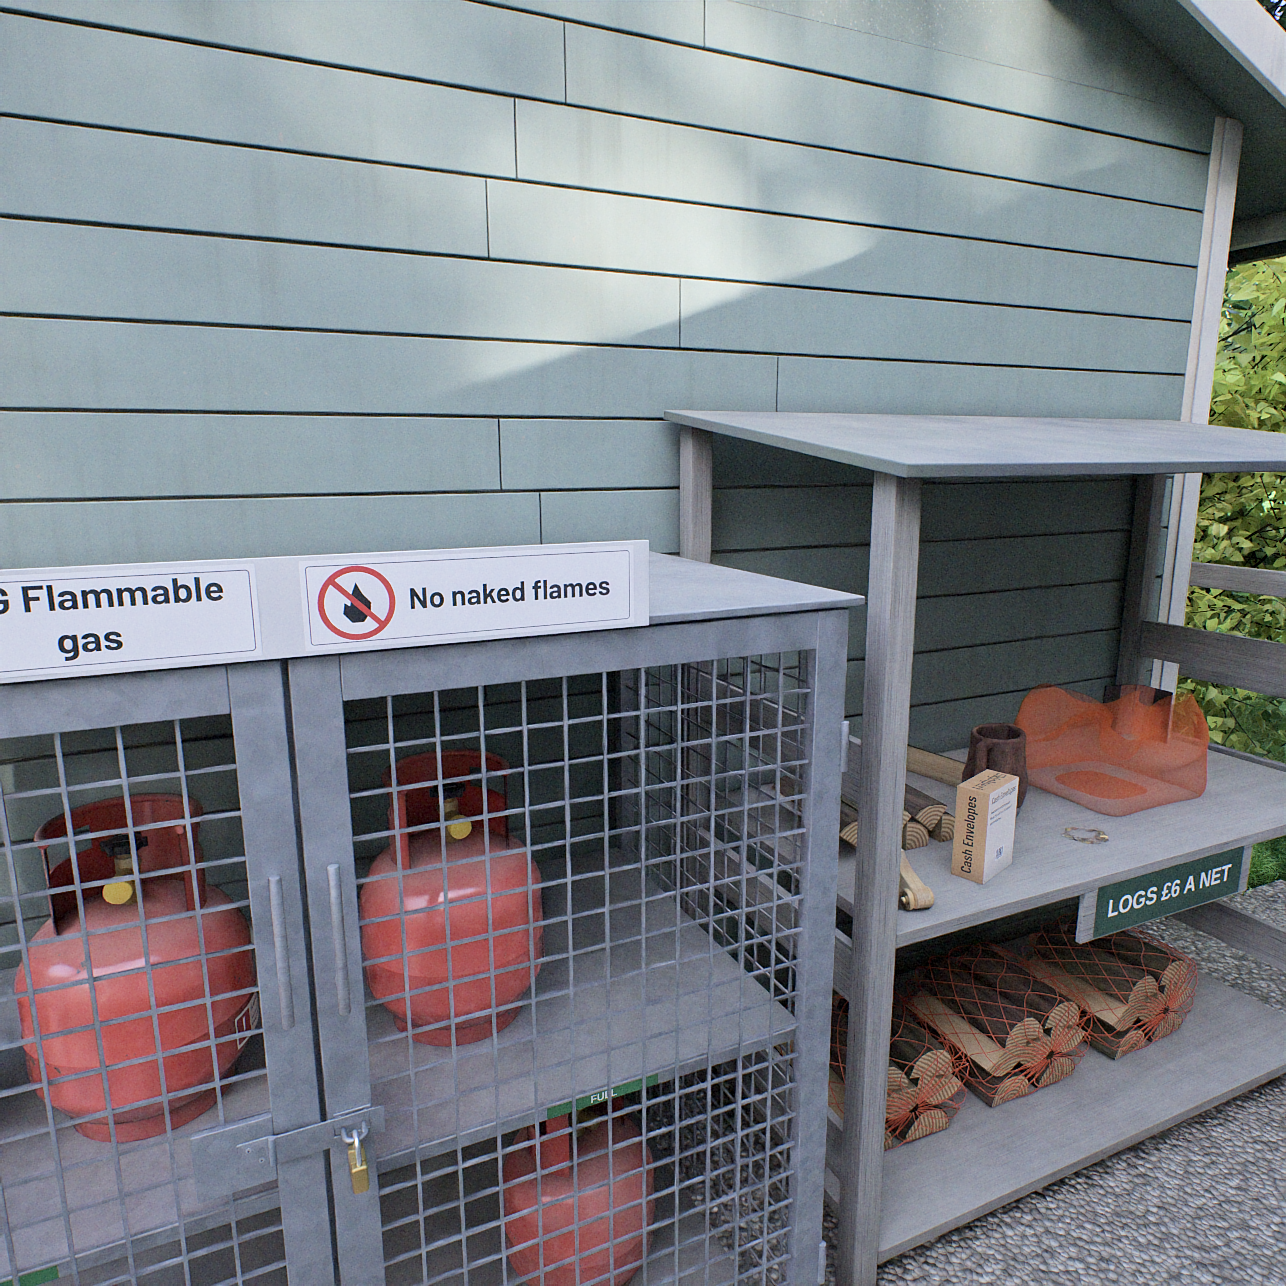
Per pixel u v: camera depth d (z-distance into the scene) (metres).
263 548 1.556
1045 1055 1.935
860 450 1.298
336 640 0.911
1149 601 2.471
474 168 1.590
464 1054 1.086
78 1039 1.039
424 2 1.508
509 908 1.255
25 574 0.789
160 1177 1.055
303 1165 1.011
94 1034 1.039
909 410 2.087
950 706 2.314
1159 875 1.697
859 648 2.152
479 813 1.400
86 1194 1.031
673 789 1.694
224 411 1.506
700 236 1.790
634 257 1.740
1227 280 3.896
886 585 1.304
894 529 1.281
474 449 1.679
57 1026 1.038
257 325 1.493
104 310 1.398
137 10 1.347
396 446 1.619
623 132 1.687
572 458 1.762
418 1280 1.582
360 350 1.564
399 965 1.233
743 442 1.916
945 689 2.294
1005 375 2.191
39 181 1.334
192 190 1.417
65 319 1.391
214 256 1.447
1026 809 1.933
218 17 1.391
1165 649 2.420
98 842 1.186
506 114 1.596
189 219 1.422
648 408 1.811
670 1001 1.392
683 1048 1.282
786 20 1.784
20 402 1.374
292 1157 0.998
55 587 0.800
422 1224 1.099
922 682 2.256
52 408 1.405
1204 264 2.411
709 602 1.147
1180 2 1.970
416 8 1.504
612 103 1.671
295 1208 1.017
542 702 1.829
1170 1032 2.115
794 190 1.859
